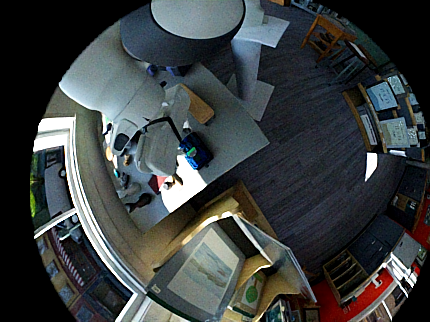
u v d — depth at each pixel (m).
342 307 0.547
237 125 0.305
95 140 0.351
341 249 1.223
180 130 0.213
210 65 0.803
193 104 0.243
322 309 0.828
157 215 0.410
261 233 0.236
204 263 0.484
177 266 0.379
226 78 0.850
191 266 0.427
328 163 0.975
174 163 0.211
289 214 1.158
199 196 1.194
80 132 0.213
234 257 0.653
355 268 0.817
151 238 0.540
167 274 0.328
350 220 1.104
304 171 1.030
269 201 1.141
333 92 0.725
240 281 0.575
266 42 0.172
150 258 0.457
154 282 0.272
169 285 0.308
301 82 0.771
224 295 0.452
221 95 0.282
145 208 0.410
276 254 0.243
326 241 1.215
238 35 0.168
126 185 0.389
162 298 0.253
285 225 1.195
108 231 0.309
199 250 0.502
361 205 1.030
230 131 0.311
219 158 0.334
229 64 0.790
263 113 0.930
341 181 1.000
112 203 0.401
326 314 0.692
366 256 0.716
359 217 1.076
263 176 1.084
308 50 0.557
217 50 0.051
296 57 0.652
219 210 0.465
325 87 0.729
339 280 0.882
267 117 0.937
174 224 0.777
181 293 0.321
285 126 0.941
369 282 0.481
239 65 0.428
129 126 0.103
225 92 0.279
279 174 1.065
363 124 0.685
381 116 0.363
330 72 0.624
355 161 0.909
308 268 1.367
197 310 0.312
